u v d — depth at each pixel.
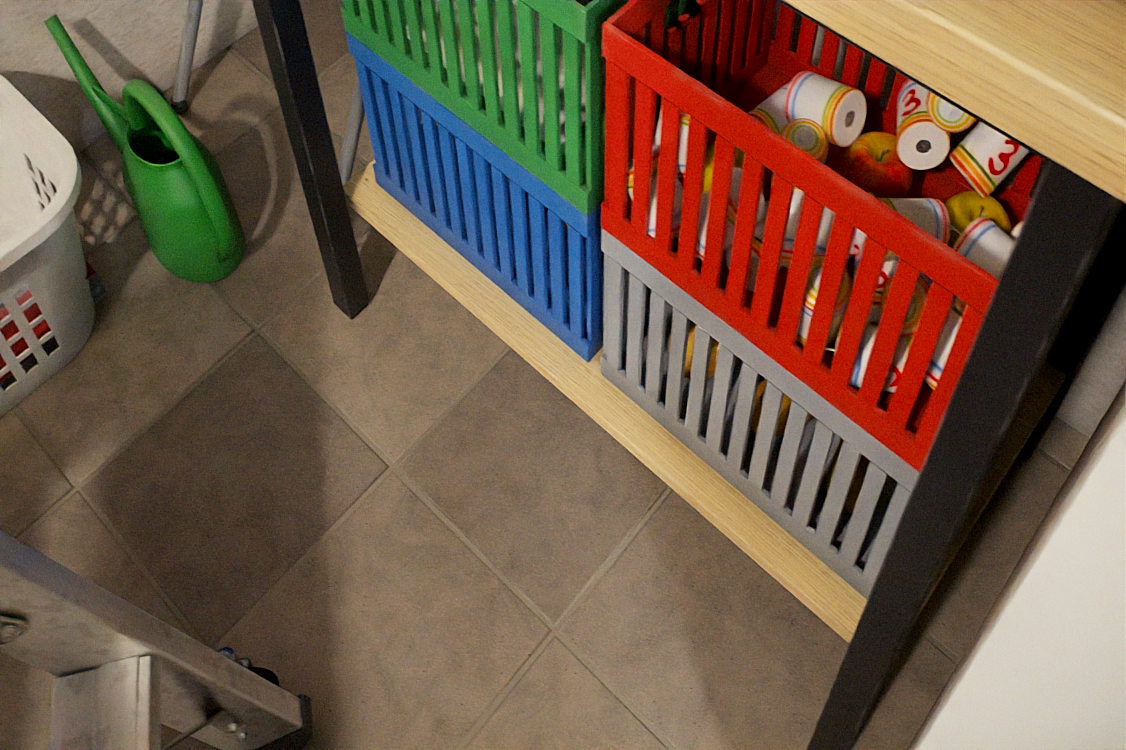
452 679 1.242
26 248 1.283
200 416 1.441
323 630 1.276
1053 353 1.252
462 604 1.292
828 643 1.260
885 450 0.933
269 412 1.443
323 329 1.519
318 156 1.307
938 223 0.940
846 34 0.562
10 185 1.537
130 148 1.453
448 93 1.147
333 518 1.355
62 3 1.575
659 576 1.308
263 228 1.624
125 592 1.304
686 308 1.039
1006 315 0.628
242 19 1.849
